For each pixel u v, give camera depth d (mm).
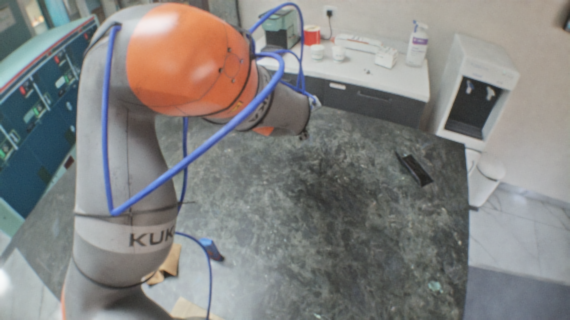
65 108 1338
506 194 1812
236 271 786
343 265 786
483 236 1597
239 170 1058
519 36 1083
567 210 1620
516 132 1485
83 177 248
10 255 1536
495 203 1767
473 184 1649
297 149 1121
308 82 1405
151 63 220
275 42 1466
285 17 1324
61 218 911
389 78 1285
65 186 1031
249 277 773
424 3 1234
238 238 863
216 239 862
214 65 241
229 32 251
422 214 885
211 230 884
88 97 256
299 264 797
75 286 266
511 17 1040
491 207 1747
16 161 982
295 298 725
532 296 1232
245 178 1030
